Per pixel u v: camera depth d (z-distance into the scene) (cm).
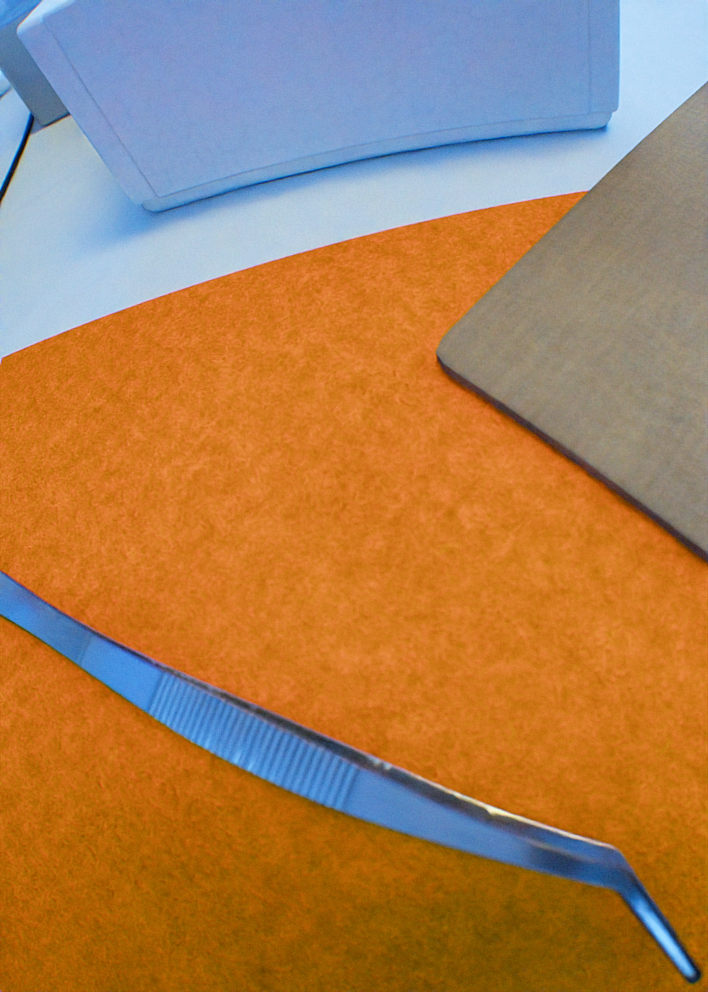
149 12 12.4
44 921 10.4
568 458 12.2
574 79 14.6
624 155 15.8
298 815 10.5
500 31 13.4
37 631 13.0
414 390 13.7
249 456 14.1
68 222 21.3
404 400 13.7
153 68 14.1
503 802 9.8
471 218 15.5
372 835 10.1
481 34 13.5
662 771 9.2
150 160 17.3
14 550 14.8
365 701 11.2
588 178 15.7
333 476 13.3
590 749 9.8
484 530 12.0
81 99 14.7
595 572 11.1
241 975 9.2
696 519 10.6
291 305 15.7
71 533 14.5
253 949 9.4
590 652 10.5
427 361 13.9
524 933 8.6
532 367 12.8
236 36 13.5
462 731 10.5
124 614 13.2
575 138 16.5
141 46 13.4
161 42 13.4
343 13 13.0
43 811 11.6
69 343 17.5
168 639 12.7
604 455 11.6
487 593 11.5
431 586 11.8
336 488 13.2
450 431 13.1
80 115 15.2
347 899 9.6
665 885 8.3
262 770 9.4
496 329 13.4
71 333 17.7
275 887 10.0
